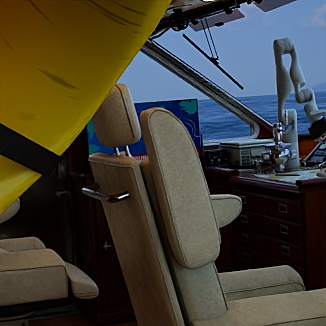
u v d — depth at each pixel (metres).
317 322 2.414
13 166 0.352
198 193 2.229
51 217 5.373
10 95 0.359
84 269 5.261
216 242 2.255
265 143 5.029
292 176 4.224
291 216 3.843
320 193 3.773
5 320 3.699
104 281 5.001
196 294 2.331
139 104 5.236
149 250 2.316
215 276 2.361
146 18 0.336
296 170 4.537
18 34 0.363
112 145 2.418
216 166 5.203
